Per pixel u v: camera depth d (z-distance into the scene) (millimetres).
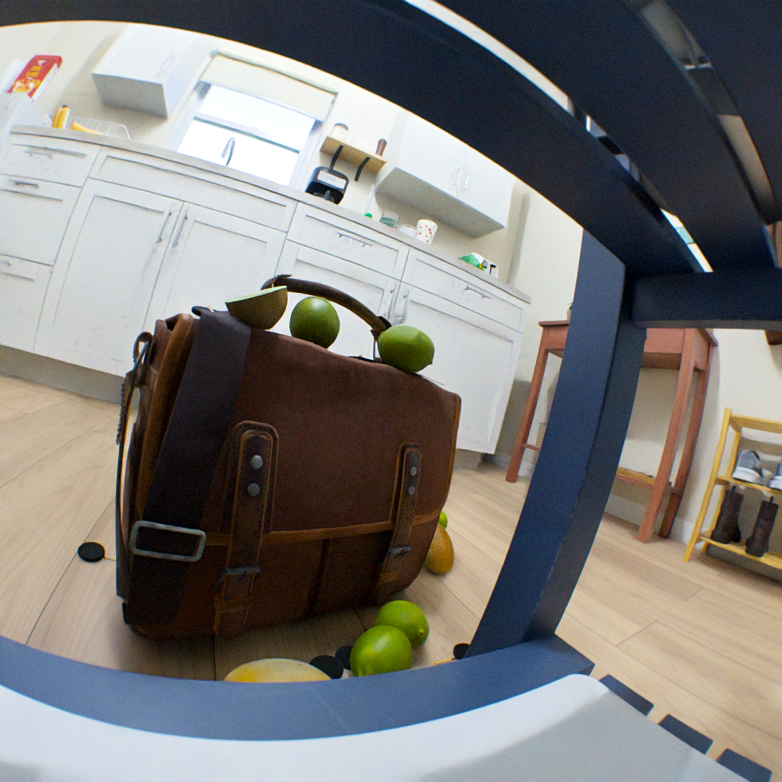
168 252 1019
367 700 148
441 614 443
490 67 103
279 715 124
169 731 93
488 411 1606
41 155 770
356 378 365
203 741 89
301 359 320
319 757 98
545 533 239
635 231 173
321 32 100
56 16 61
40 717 57
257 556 278
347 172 1825
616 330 224
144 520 212
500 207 1898
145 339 286
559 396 260
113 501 478
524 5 69
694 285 182
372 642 291
